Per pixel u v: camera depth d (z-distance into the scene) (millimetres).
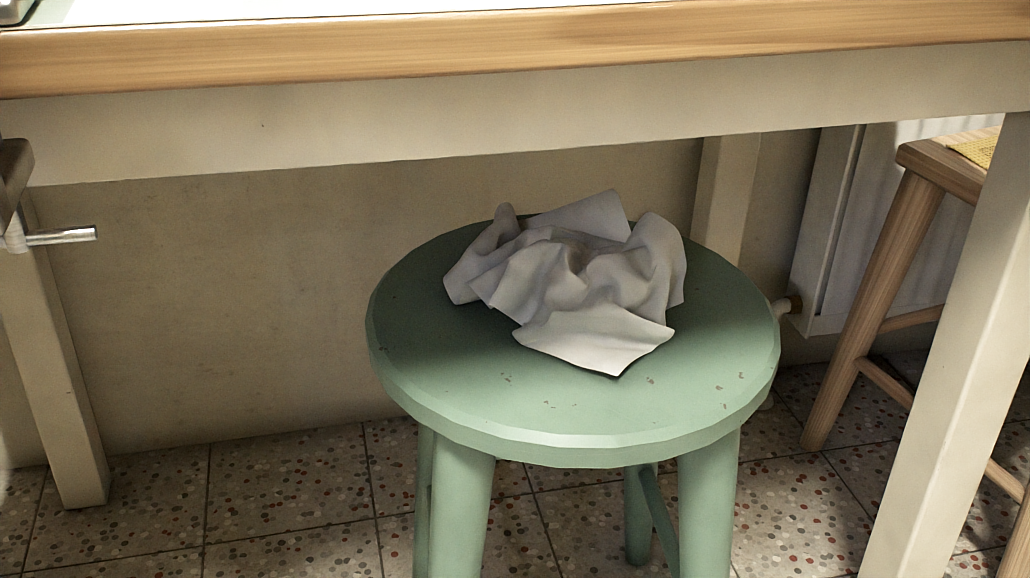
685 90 546
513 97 524
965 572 1106
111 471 1217
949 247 1250
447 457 678
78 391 1089
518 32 411
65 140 481
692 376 677
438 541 720
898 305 1283
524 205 1181
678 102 549
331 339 1223
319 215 1124
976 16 459
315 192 1107
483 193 1158
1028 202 637
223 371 1212
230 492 1190
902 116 590
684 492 734
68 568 1083
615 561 1107
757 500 1197
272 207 1105
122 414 1212
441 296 759
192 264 1121
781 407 1354
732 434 697
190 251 1112
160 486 1196
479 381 666
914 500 799
